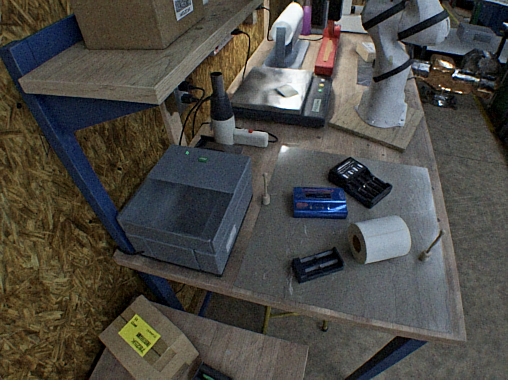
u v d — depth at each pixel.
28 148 0.465
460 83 2.578
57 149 0.449
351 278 0.622
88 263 0.657
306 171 0.861
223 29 0.437
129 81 0.311
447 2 5.847
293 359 0.670
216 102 0.852
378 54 0.854
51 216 0.536
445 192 1.963
